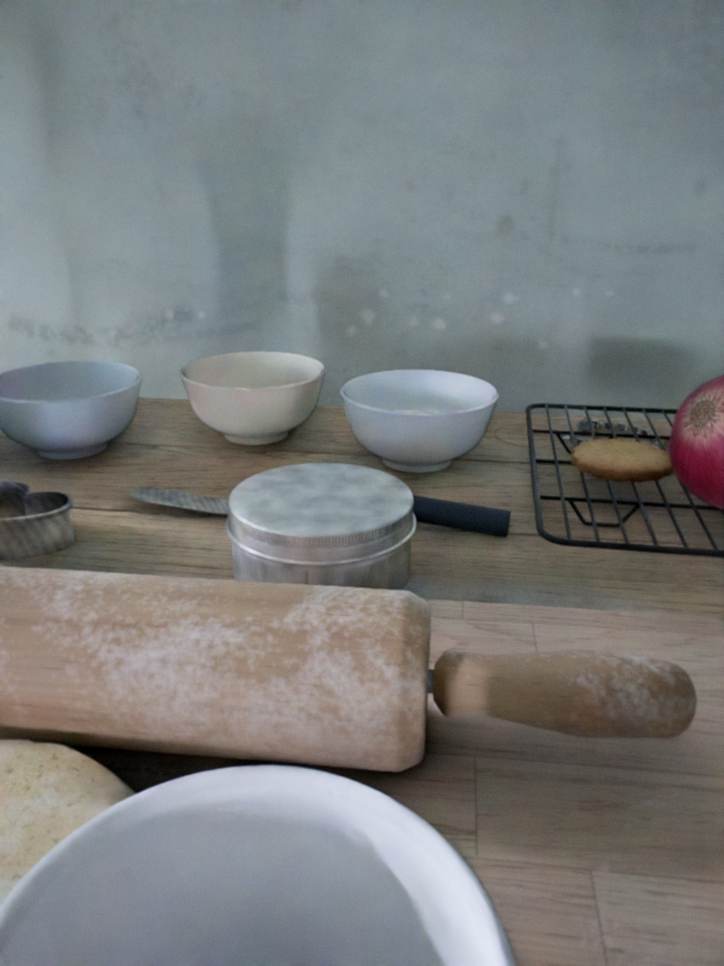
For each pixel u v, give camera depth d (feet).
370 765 0.880
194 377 2.165
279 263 3.264
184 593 0.915
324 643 0.860
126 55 3.051
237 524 1.356
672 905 0.780
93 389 2.183
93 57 3.068
